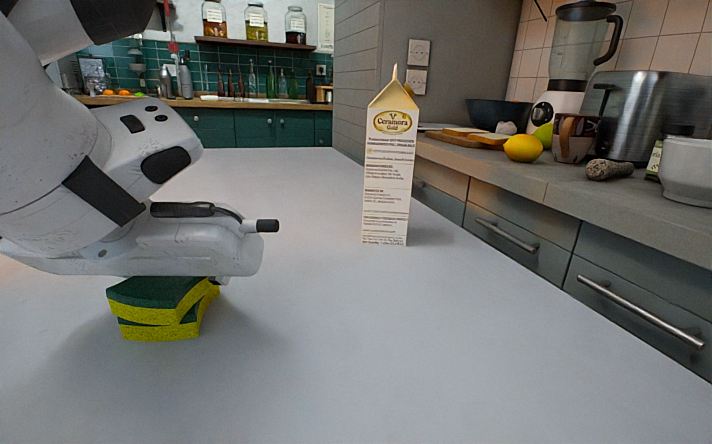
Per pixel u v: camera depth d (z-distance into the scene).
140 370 0.295
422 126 1.157
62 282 0.414
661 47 0.911
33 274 0.427
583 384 0.303
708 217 0.430
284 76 3.043
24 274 0.426
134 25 0.230
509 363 0.323
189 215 0.245
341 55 1.605
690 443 0.252
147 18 0.237
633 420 0.270
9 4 0.176
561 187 0.543
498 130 1.094
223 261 0.281
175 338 0.330
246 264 0.286
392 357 0.324
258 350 0.324
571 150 0.719
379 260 0.507
